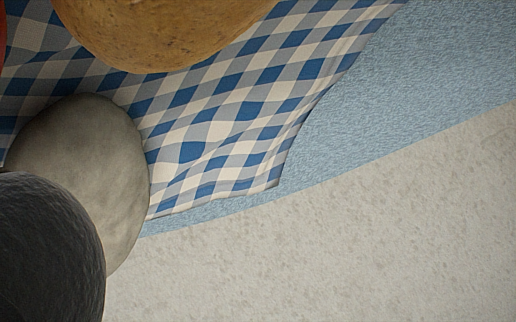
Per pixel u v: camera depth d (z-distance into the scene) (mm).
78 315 130
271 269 655
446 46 494
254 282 646
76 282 129
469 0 470
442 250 713
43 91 391
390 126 534
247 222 664
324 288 663
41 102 395
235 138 470
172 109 434
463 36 493
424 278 697
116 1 264
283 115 468
